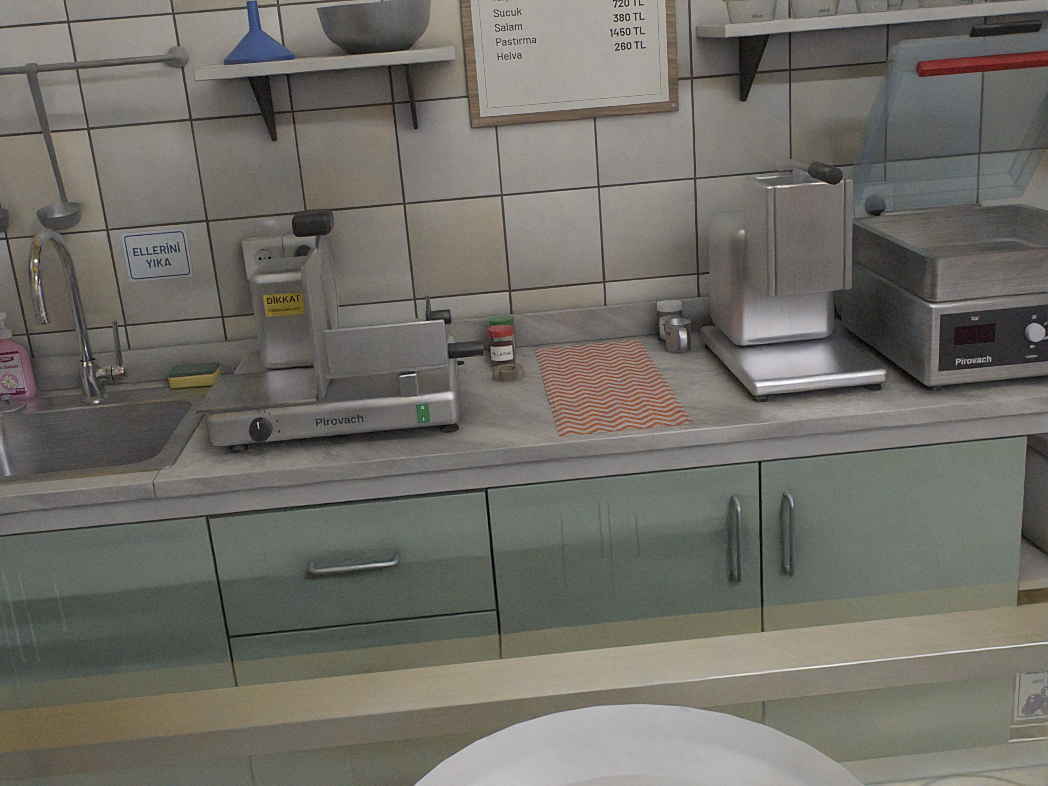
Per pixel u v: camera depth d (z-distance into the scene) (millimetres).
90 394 2286
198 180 2311
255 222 2343
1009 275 1897
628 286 2437
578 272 2420
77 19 2206
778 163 2069
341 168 2323
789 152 2376
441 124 2310
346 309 2410
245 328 2408
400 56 2029
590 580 1974
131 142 2280
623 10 2258
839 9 2296
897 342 2057
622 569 1972
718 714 528
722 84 2324
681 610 2004
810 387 1976
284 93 2272
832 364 2025
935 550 2002
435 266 2396
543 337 2442
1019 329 1927
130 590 1921
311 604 1952
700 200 2392
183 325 2397
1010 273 1897
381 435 1973
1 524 1871
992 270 1893
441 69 2278
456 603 1970
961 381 1949
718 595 2000
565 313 2429
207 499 1882
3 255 2329
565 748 529
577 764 522
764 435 1894
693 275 2440
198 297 2381
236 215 2337
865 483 1955
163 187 2310
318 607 1954
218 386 2038
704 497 1942
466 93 2295
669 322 2334
